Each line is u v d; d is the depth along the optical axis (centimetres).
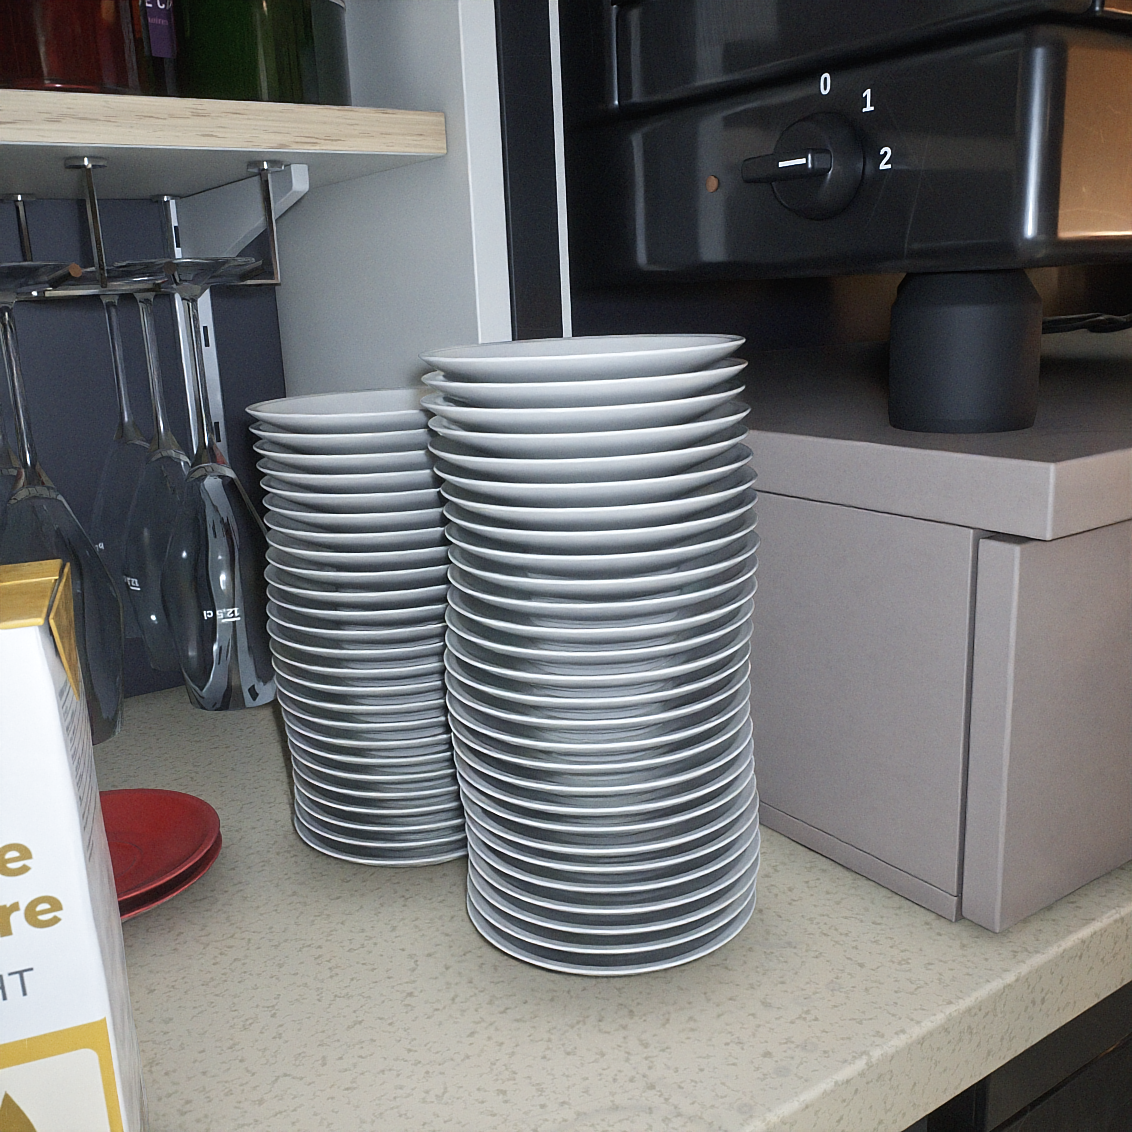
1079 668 44.5
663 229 55.8
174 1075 39.5
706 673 42.0
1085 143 39.9
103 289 51.7
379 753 51.6
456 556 42.2
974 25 40.3
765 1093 37.3
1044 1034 45.1
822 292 107.8
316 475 46.0
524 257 56.7
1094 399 56.7
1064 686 44.1
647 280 58.3
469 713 42.7
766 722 53.9
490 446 38.1
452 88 54.4
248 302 77.5
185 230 71.8
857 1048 39.3
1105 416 50.3
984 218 41.0
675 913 42.9
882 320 113.1
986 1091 47.8
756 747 54.8
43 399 71.4
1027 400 47.2
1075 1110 52.4
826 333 109.0
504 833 41.4
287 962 45.9
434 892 50.8
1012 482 40.6
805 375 77.7
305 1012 42.7
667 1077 38.3
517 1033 40.9
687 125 53.1
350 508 47.2
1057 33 38.4
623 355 35.6
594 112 58.9
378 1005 42.9
